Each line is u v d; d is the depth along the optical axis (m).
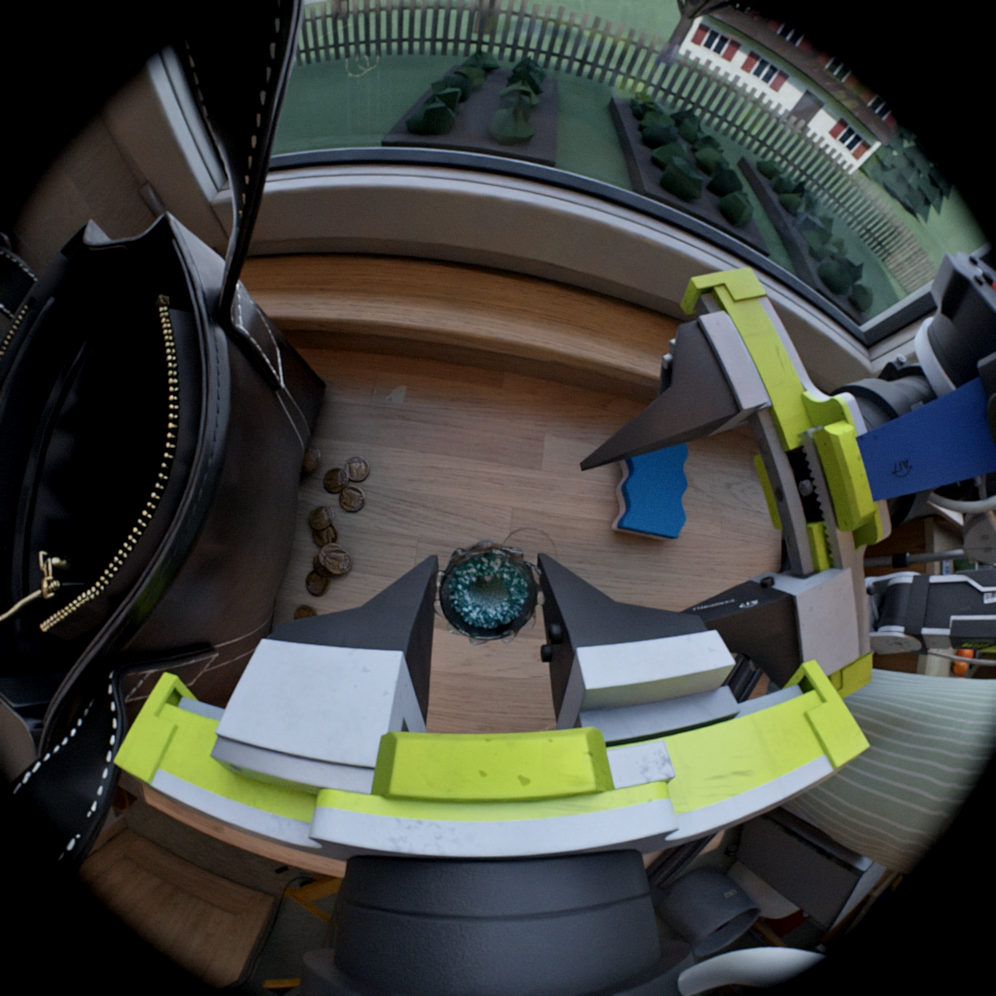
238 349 0.103
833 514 0.090
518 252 0.249
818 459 0.092
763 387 0.106
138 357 0.164
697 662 0.067
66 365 0.104
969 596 0.116
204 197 0.164
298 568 0.297
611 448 0.123
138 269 0.091
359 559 0.307
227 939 0.418
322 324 0.272
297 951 0.697
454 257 0.284
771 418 0.109
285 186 0.180
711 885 0.884
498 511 0.331
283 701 0.059
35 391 0.085
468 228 0.228
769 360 0.106
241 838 0.227
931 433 0.052
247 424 0.099
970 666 0.486
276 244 0.256
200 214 0.179
